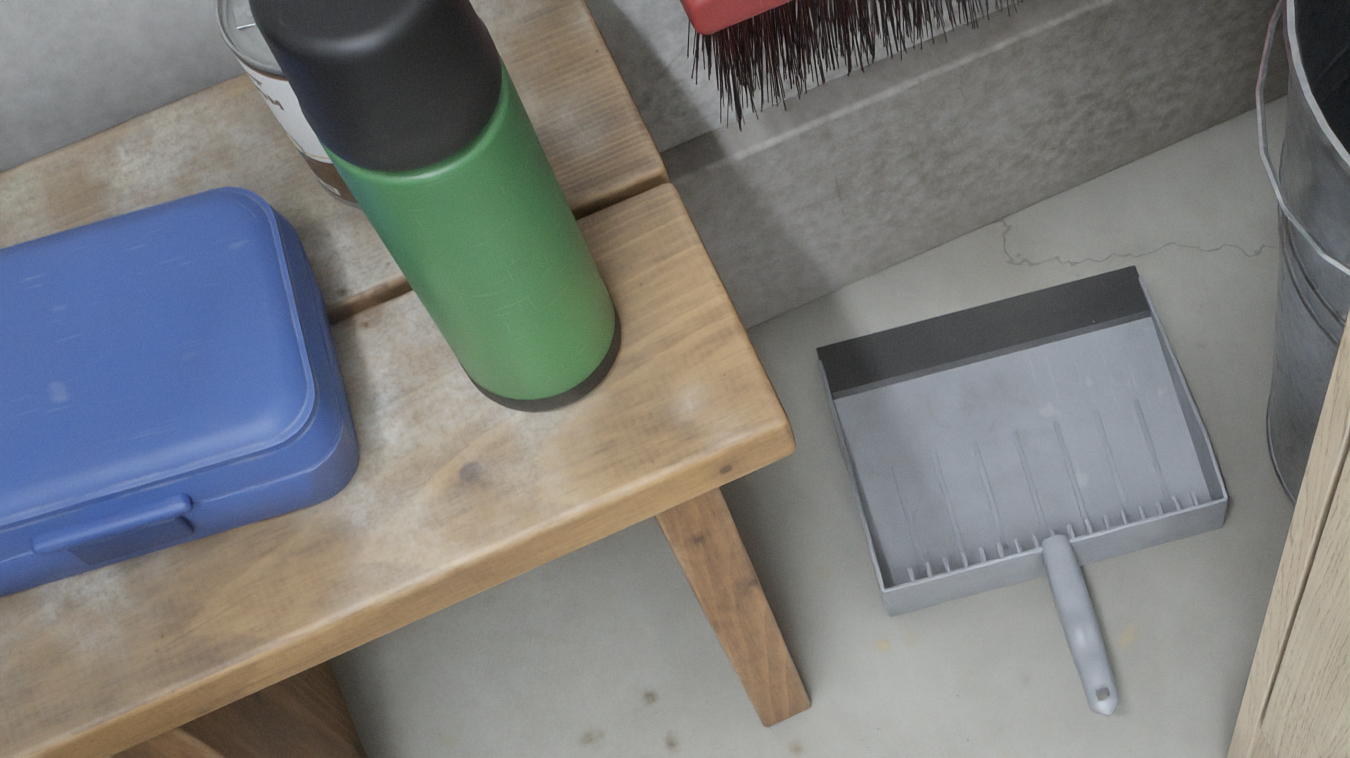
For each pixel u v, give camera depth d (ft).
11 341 2.755
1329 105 3.736
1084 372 4.559
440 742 4.348
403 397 2.989
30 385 2.735
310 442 2.763
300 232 3.074
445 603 2.991
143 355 2.744
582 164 3.099
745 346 3.004
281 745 3.673
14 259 2.792
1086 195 4.707
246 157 3.114
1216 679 4.354
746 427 2.964
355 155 2.327
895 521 4.464
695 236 3.061
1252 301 4.618
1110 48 4.253
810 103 4.034
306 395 2.742
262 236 2.802
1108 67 4.315
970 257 4.665
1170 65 4.419
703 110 3.950
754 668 3.983
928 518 4.465
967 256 4.666
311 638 2.900
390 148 2.310
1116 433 4.515
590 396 2.983
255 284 2.773
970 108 4.218
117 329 2.757
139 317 2.762
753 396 2.978
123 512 2.749
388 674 4.396
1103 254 4.661
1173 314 4.612
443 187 2.395
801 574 4.445
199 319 2.759
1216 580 4.421
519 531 2.923
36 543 2.738
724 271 4.353
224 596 2.902
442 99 2.277
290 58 2.177
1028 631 4.395
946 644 4.390
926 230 4.580
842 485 4.505
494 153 2.410
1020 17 4.083
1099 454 4.501
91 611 2.900
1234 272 4.640
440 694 4.380
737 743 4.334
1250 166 4.720
